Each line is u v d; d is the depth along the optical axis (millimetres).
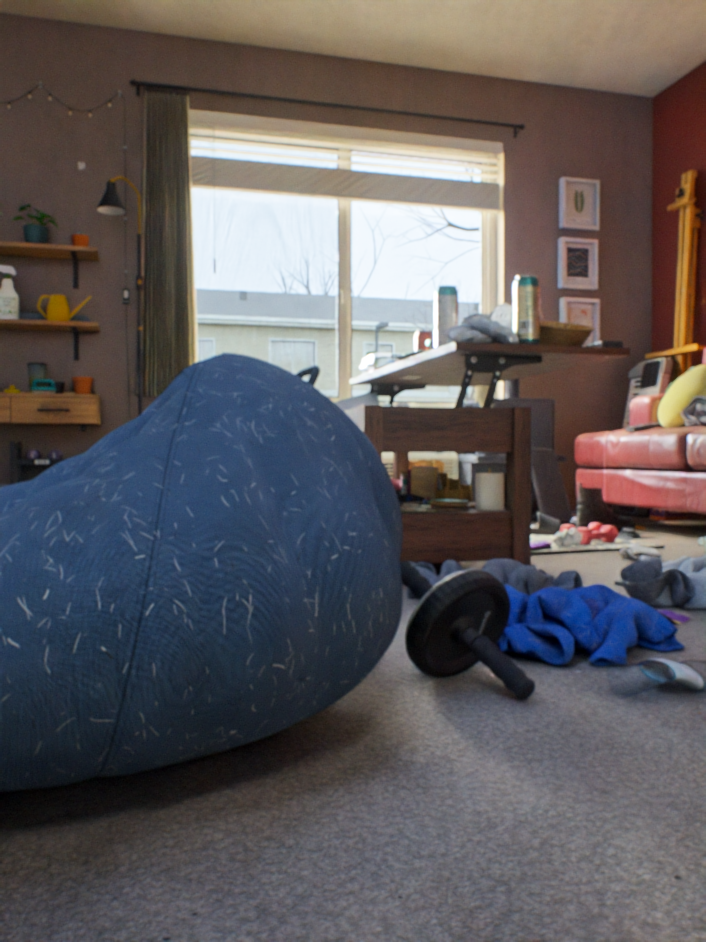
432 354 2162
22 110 3842
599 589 1476
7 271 3696
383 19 3877
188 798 792
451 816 752
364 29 3968
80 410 3720
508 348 2044
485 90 4456
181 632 681
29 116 3851
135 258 3988
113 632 656
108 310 3958
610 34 4019
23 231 3852
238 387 940
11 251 3753
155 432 848
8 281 3696
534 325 2092
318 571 800
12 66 3828
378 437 1969
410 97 4344
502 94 4483
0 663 622
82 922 583
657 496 3220
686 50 4180
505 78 4486
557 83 4550
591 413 4660
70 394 3707
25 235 3734
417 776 845
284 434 891
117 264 3966
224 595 713
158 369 3963
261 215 4304
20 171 3844
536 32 3999
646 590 1760
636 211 4715
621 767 869
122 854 682
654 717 1033
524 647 1291
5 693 620
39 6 3759
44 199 3874
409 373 2594
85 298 3930
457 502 2096
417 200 4381
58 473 1220
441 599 1140
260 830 725
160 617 676
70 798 793
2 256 3830
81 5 3751
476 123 4397
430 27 3950
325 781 833
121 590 671
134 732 676
